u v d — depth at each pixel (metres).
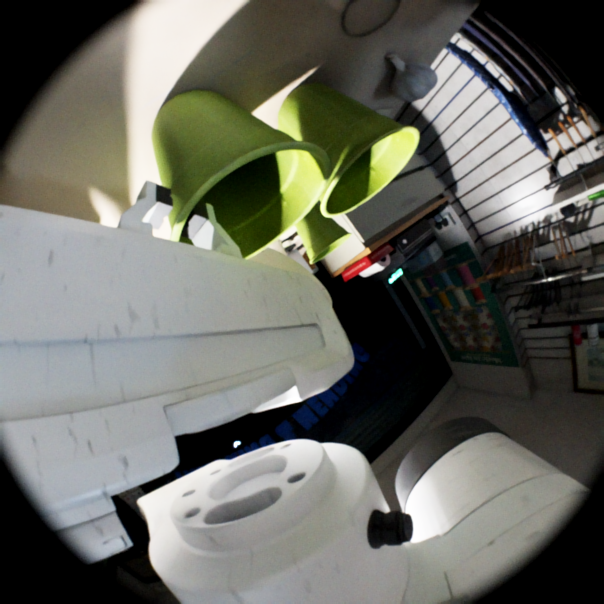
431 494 0.080
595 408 0.619
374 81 0.177
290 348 0.100
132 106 0.082
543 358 1.063
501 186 0.863
